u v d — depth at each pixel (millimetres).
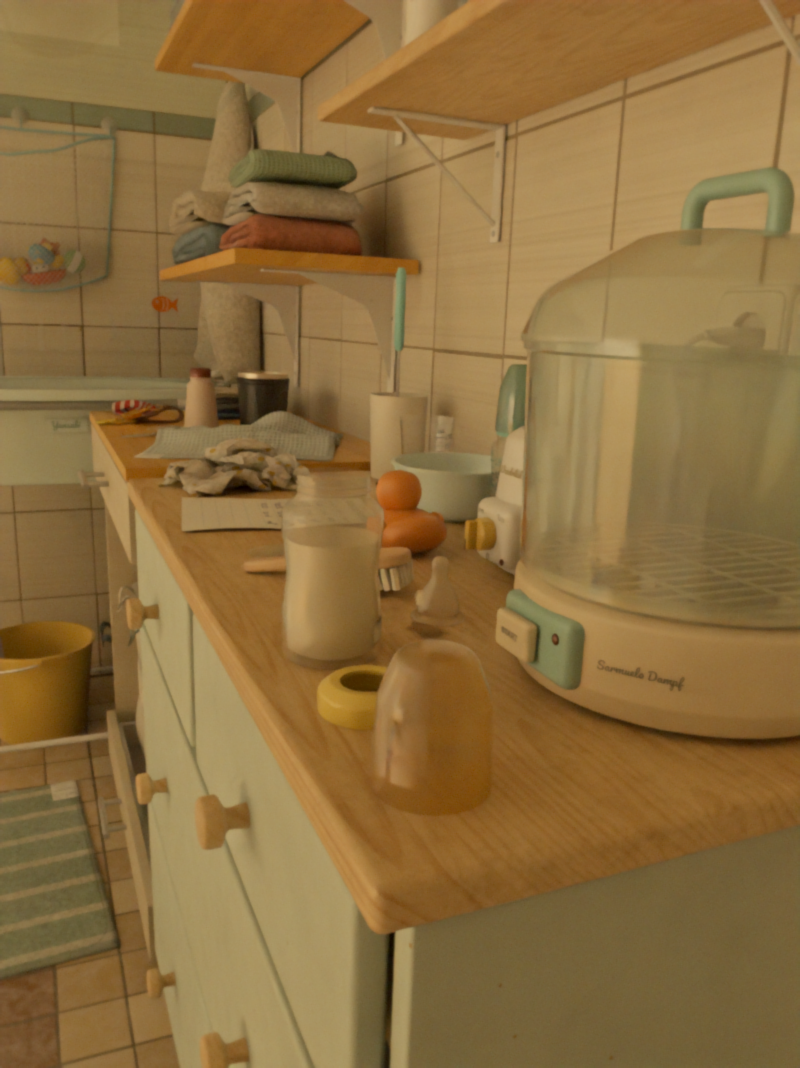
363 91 885
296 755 428
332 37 1446
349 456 1313
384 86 861
